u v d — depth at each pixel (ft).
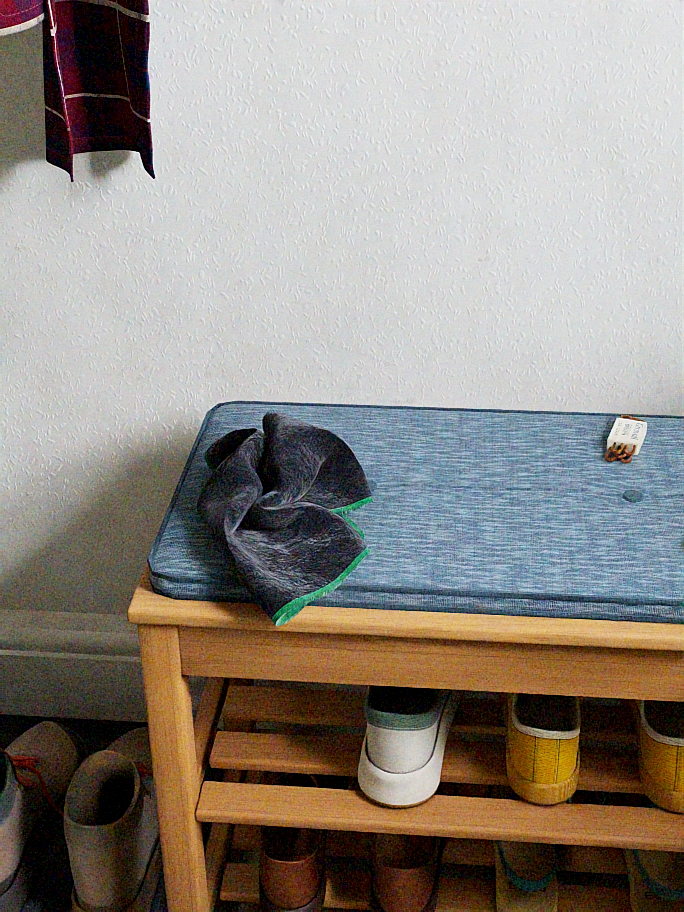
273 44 4.089
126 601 5.197
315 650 3.644
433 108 4.138
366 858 4.848
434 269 4.398
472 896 4.457
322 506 3.764
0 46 4.174
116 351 4.662
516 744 3.979
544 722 4.228
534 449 4.139
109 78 4.167
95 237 4.459
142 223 4.418
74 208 4.416
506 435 4.224
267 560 3.573
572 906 4.415
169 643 3.664
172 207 4.381
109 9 4.021
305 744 4.248
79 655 5.272
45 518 5.040
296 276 4.458
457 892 4.473
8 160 4.356
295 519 3.658
